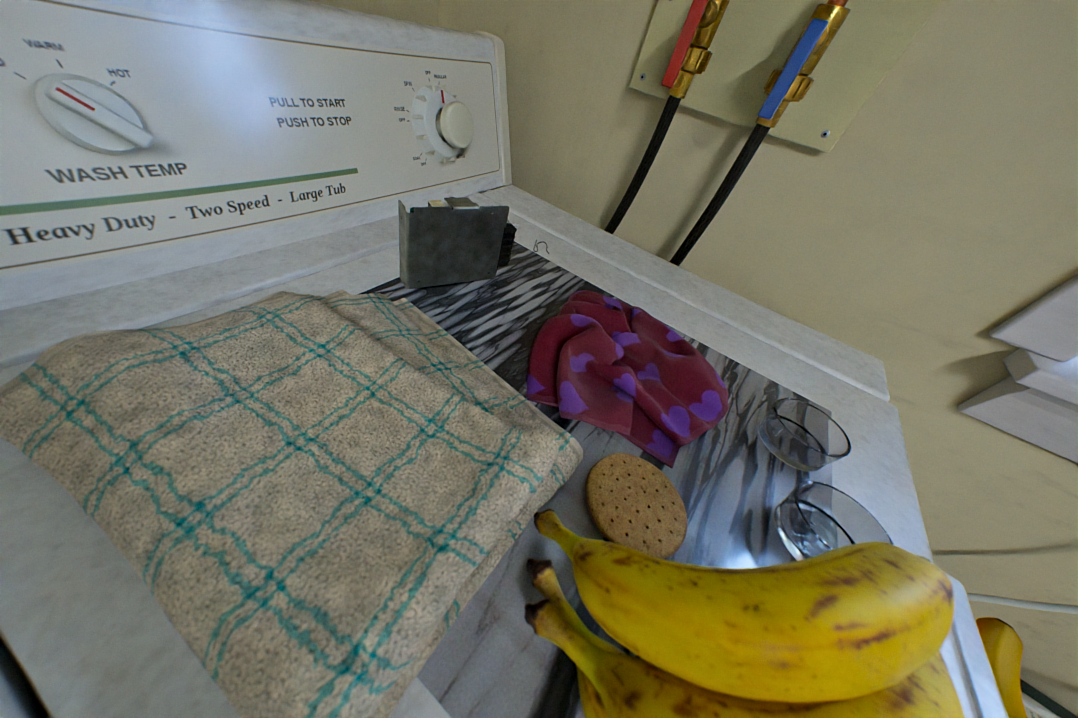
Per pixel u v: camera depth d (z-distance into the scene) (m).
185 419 0.195
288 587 0.158
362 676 0.144
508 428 0.225
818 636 0.131
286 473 0.189
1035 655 0.615
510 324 0.363
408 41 0.431
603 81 0.564
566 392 0.288
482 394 0.261
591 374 0.334
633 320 0.393
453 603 0.181
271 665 0.143
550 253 0.489
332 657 0.145
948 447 0.543
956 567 0.612
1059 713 0.598
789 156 0.489
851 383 0.424
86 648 0.163
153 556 0.166
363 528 0.178
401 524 0.182
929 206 0.448
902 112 0.428
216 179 0.324
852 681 0.132
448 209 0.332
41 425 0.196
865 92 0.424
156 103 0.290
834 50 0.423
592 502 0.240
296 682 0.141
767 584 0.144
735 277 0.583
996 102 0.398
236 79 0.321
